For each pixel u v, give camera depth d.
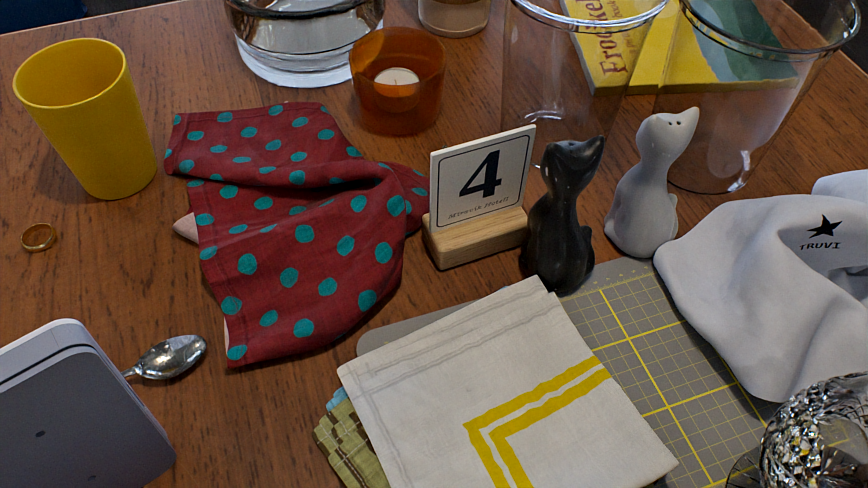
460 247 0.462
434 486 0.370
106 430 0.328
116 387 0.311
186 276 0.472
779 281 0.399
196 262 0.480
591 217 0.509
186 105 0.580
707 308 0.435
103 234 0.494
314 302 0.437
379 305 0.460
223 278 0.452
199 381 0.424
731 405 0.414
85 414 0.310
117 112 0.458
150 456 0.368
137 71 0.607
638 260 0.480
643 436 0.375
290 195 0.506
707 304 0.437
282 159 0.522
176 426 0.406
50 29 0.645
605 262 0.479
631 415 0.385
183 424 0.407
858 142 0.562
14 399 0.275
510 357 0.418
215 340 0.442
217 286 0.452
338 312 0.431
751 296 0.409
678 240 0.484
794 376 0.399
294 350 0.424
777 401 0.394
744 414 0.410
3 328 0.445
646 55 0.609
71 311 0.454
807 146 0.558
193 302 0.459
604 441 0.382
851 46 1.855
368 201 0.458
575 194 0.411
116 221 0.501
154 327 0.447
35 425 0.293
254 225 0.483
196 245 0.489
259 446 0.399
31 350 0.280
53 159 0.540
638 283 0.468
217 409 0.413
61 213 0.506
